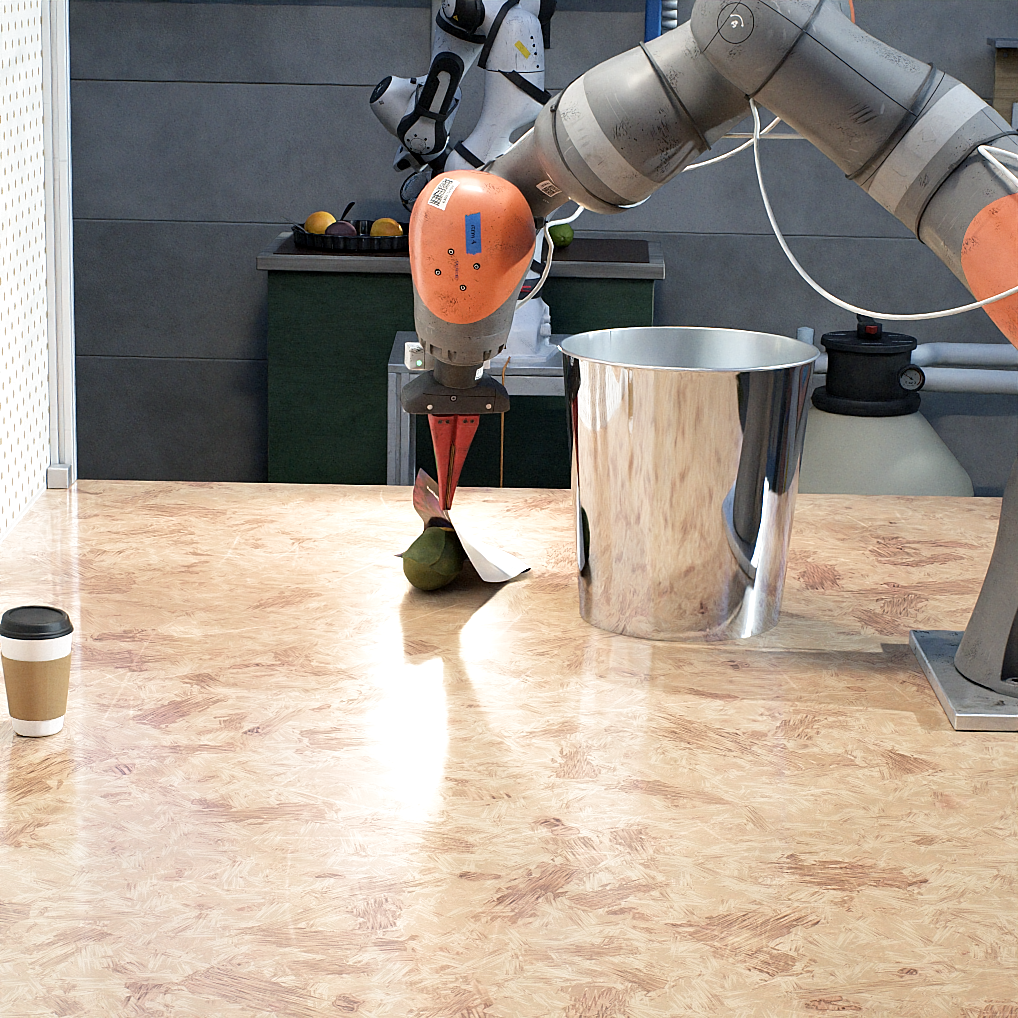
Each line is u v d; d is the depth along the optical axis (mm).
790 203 5727
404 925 1882
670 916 1909
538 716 2382
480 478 5420
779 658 2584
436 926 1881
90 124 5750
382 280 5335
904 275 5752
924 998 1771
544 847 2046
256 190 5768
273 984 1774
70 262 3251
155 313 5837
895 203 2430
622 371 2571
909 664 2572
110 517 3130
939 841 2076
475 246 2601
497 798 2158
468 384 2732
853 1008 1752
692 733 2340
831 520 3186
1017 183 2337
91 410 5892
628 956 1833
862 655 2600
